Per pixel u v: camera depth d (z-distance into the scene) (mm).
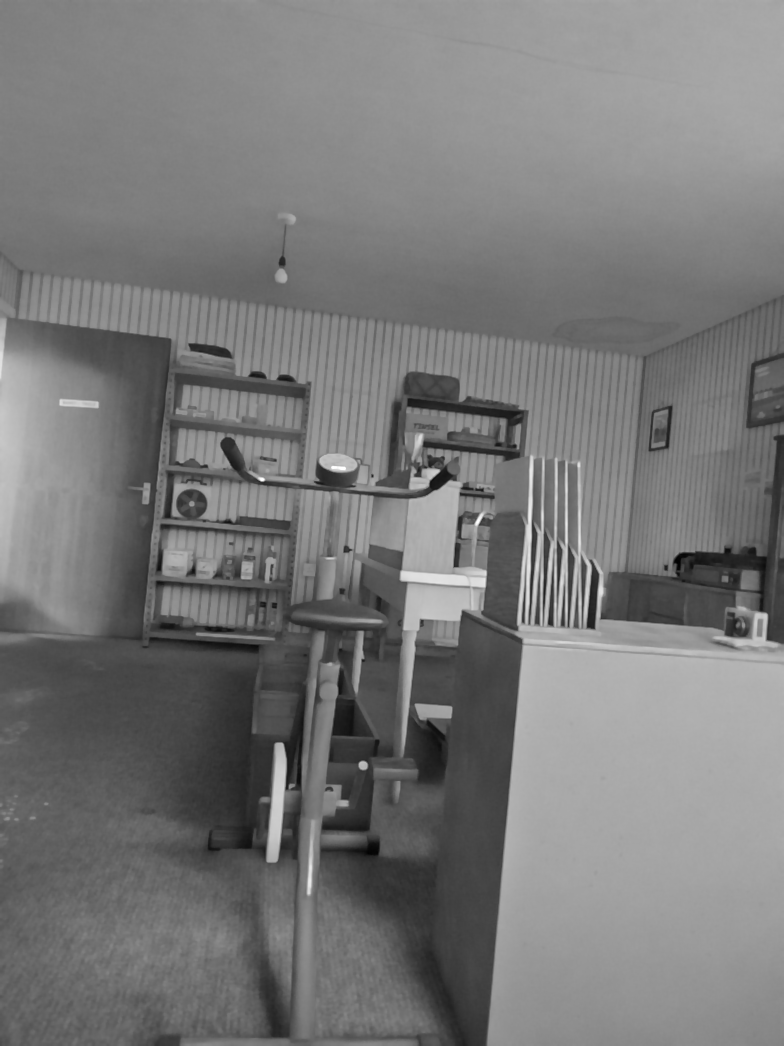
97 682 3696
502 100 2594
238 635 4835
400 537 3269
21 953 1442
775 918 1279
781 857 1281
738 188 3051
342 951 1550
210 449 5234
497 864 1229
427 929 1667
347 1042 1211
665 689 1247
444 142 2906
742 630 1471
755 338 4405
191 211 3796
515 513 1371
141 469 5007
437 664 5127
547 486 1357
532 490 1369
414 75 2499
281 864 1918
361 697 3906
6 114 3003
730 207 3220
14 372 4880
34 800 2179
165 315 5186
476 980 1278
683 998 1251
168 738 2893
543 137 2805
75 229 4196
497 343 5567
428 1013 1375
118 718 3102
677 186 3081
